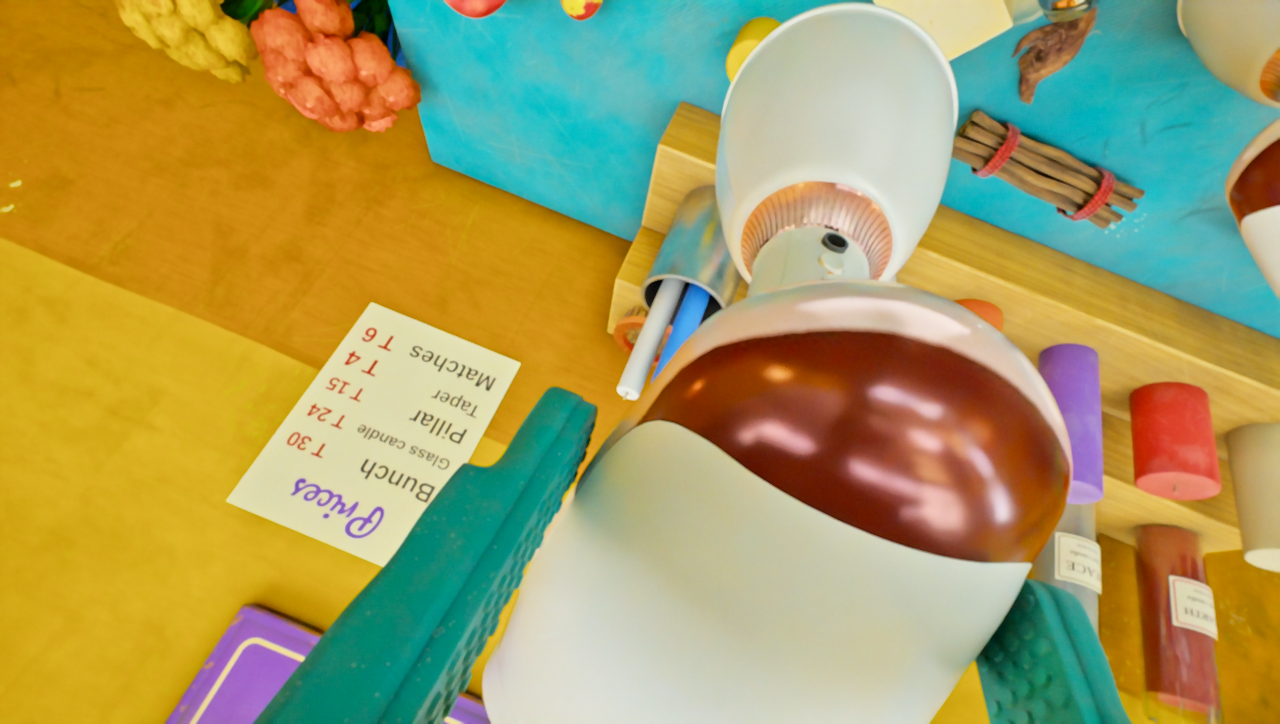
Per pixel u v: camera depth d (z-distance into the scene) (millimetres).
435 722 66
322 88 575
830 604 82
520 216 763
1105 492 606
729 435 79
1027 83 422
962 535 74
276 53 550
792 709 92
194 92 764
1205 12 326
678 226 522
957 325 74
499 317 692
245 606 508
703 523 84
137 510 540
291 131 762
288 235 693
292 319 648
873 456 71
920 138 182
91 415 569
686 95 544
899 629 83
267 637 499
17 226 642
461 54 598
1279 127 229
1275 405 524
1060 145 461
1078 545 580
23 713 464
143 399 584
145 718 475
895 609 81
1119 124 432
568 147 658
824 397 72
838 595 81
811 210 170
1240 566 710
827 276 148
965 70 438
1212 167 435
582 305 718
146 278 640
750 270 199
